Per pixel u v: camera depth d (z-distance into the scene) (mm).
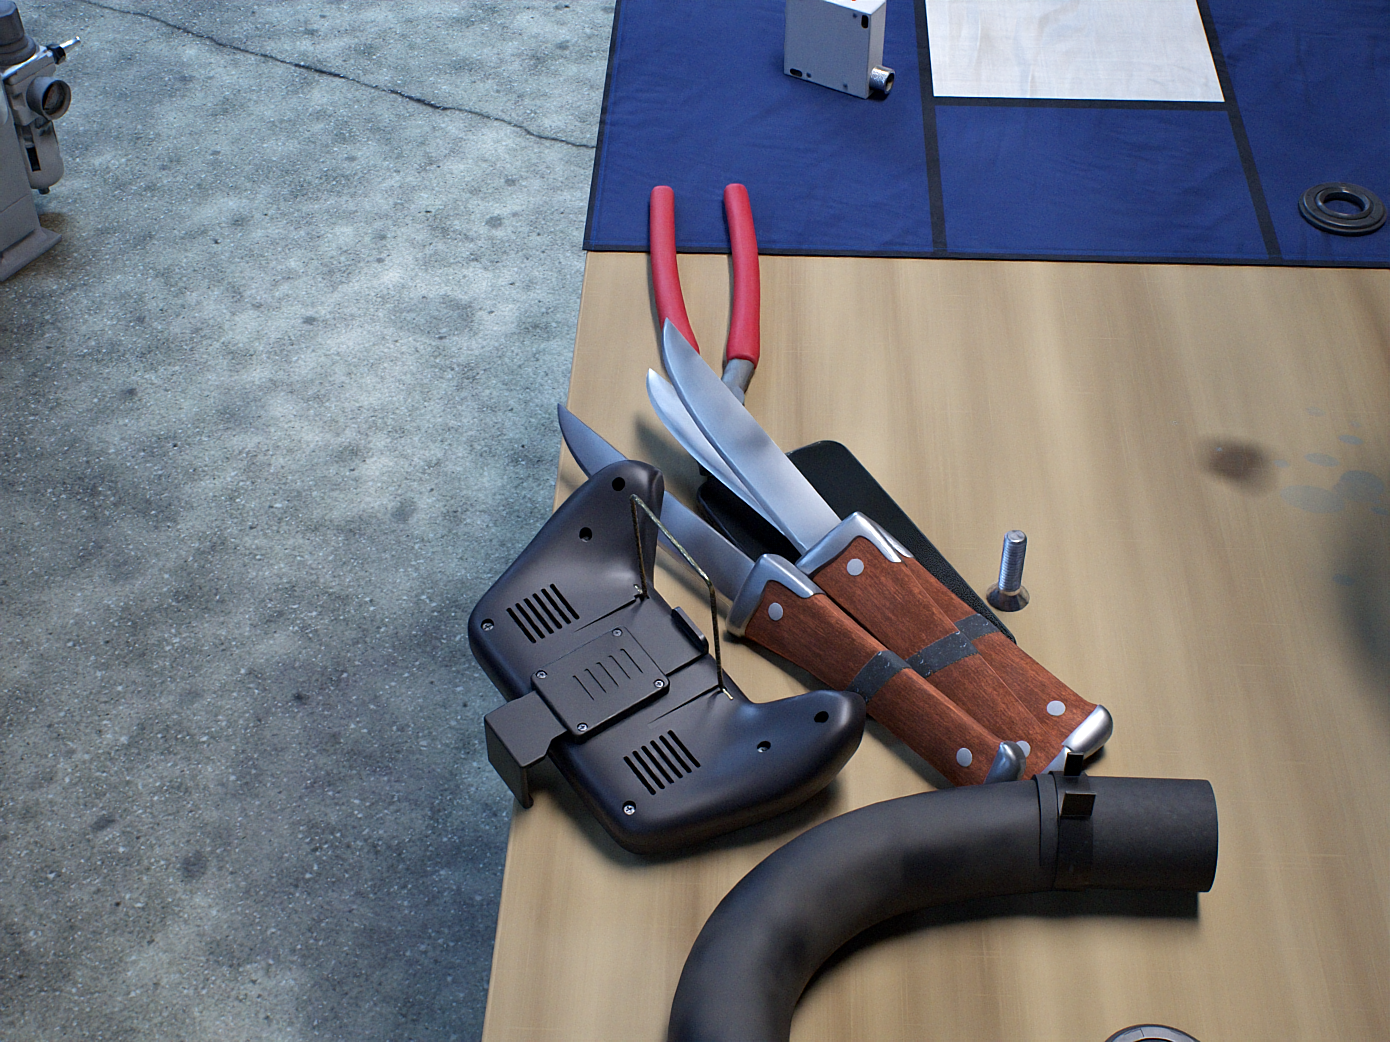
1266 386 964
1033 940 734
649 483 821
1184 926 738
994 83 1161
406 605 1985
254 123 2621
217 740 1858
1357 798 782
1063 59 1180
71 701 1893
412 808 1800
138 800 1807
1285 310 1007
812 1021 709
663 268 1011
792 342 989
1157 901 747
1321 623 850
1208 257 1037
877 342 989
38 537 2055
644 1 1230
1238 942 733
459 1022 1640
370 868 1752
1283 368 974
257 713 1882
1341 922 740
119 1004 1653
